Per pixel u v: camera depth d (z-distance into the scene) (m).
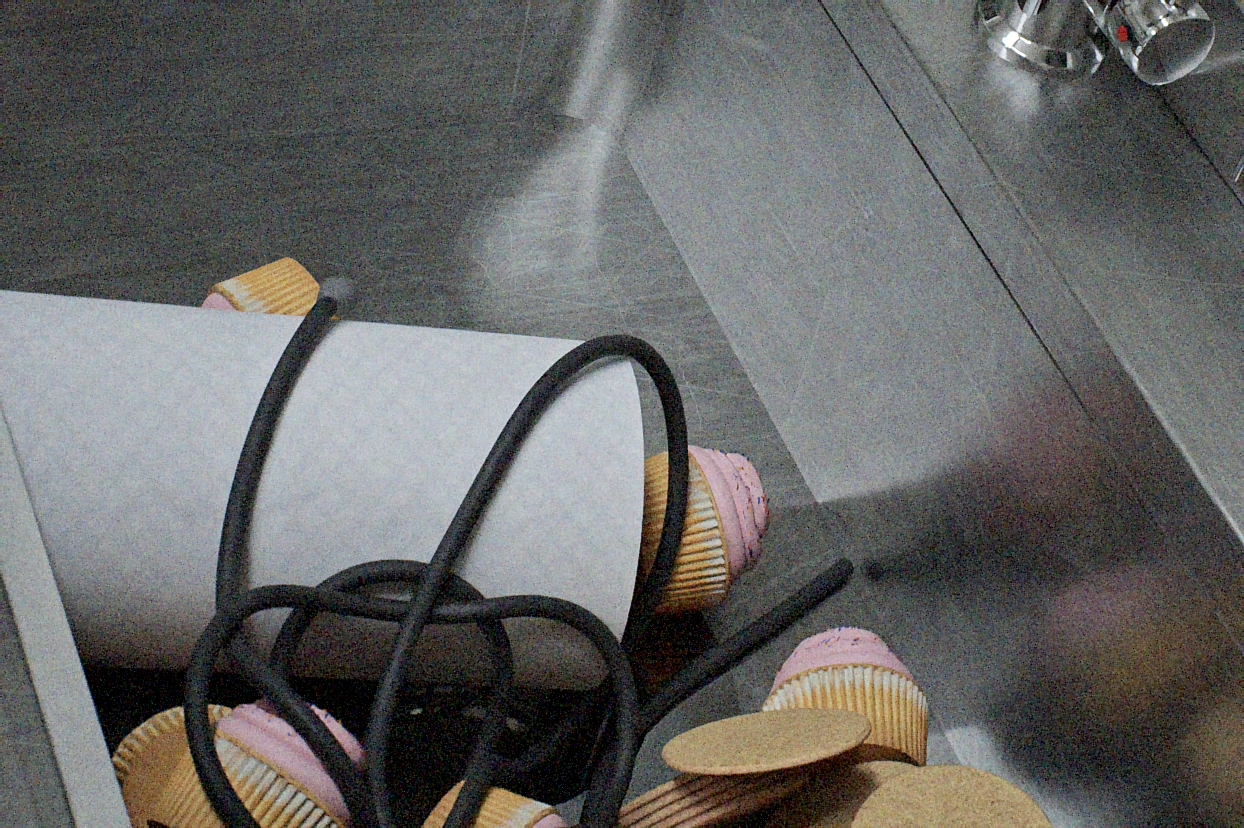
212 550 0.897
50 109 1.132
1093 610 0.953
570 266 1.186
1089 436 0.947
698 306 1.189
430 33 1.194
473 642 0.936
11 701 0.705
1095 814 0.961
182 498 0.893
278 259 1.140
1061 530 0.966
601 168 1.241
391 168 1.202
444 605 0.910
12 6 1.088
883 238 1.058
